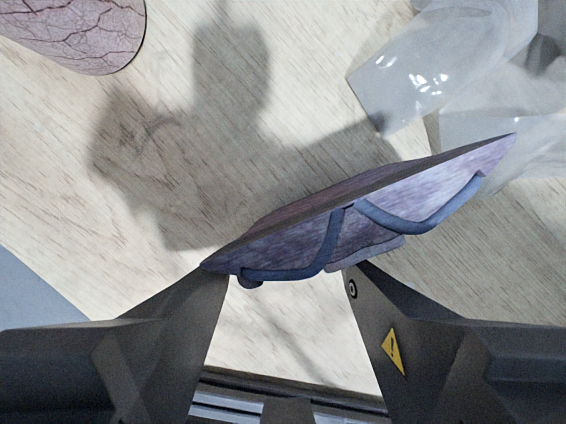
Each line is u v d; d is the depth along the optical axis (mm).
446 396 56
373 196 85
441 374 57
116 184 175
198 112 166
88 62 145
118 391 52
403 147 163
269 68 160
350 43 156
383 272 94
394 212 85
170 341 71
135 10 146
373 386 188
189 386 84
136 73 164
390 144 163
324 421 171
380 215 86
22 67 167
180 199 175
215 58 161
